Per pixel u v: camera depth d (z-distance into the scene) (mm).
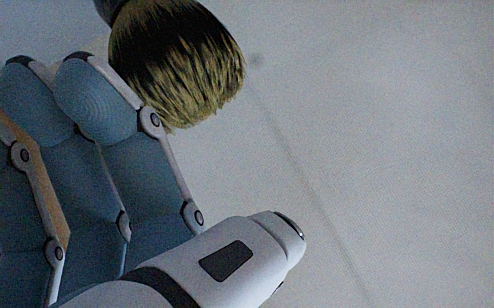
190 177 390
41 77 119
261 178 376
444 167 361
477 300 339
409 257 353
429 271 349
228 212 374
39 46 320
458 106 375
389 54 395
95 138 120
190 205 128
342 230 366
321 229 369
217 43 225
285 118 385
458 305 340
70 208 132
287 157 378
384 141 375
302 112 386
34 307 124
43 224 136
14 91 115
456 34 394
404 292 350
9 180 128
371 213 365
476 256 344
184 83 230
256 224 112
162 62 211
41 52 326
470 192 353
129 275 82
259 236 109
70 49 339
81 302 71
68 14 308
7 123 416
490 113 371
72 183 130
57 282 135
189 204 128
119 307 71
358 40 400
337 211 370
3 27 289
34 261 130
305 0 414
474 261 344
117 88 117
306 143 380
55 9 299
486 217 347
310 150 379
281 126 384
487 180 354
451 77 383
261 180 376
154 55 212
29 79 116
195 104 228
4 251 132
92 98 111
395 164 370
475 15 396
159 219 122
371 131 379
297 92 390
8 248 131
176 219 123
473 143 363
